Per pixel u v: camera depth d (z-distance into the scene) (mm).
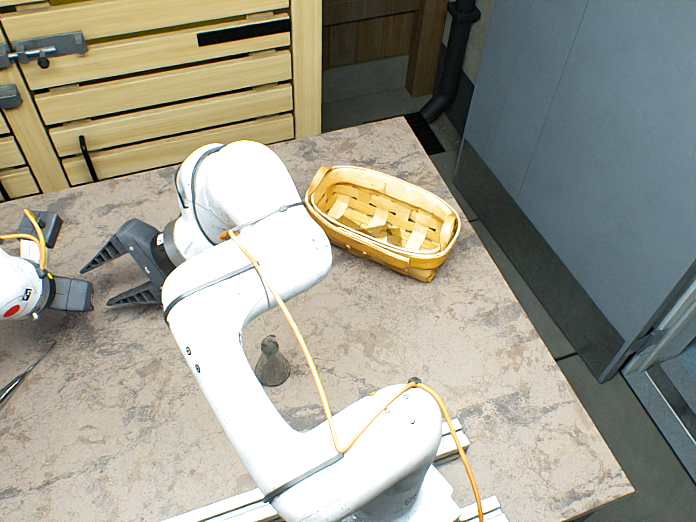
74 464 861
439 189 1195
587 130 1672
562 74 1694
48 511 824
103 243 1084
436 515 725
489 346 1000
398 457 562
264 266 607
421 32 2508
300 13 1390
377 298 1043
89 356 957
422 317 1026
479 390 954
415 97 2758
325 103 2707
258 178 624
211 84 1444
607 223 1711
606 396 1956
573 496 867
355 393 942
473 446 902
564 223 1885
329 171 1090
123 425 896
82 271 938
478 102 2112
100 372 943
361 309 1029
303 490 532
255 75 1467
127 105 1409
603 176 1670
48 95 1332
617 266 1727
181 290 585
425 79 2700
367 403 586
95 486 845
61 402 912
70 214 1118
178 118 1482
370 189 1114
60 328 983
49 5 1207
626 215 1636
